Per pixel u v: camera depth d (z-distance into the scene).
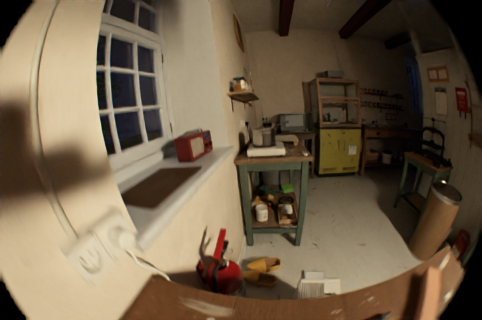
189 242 0.493
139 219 0.330
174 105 1.009
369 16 0.937
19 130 0.061
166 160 0.881
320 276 0.885
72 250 0.113
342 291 0.704
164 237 0.374
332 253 1.082
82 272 0.114
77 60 0.136
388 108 2.048
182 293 0.248
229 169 1.018
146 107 0.779
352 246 1.067
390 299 0.108
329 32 2.014
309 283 0.590
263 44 2.467
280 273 1.039
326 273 0.913
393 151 2.399
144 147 0.773
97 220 0.187
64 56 0.107
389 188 1.679
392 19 0.756
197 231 0.556
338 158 2.308
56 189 0.129
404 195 1.153
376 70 1.978
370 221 1.263
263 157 1.106
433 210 0.472
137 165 0.717
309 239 1.325
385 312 0.090
